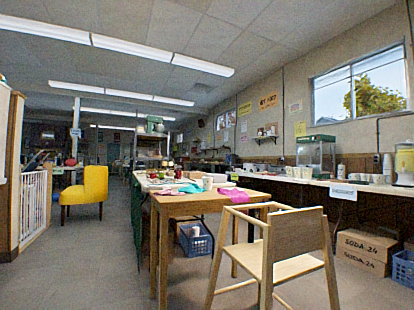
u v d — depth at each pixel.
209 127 6.218
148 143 4.840
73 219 2.633
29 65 3.337
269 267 0.587
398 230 1.708
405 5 1.734
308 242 0.699
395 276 1.293
